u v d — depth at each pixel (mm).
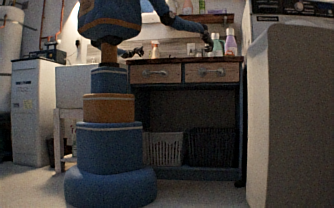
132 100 1555
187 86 2030
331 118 973
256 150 1164
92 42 1831
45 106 2299
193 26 1607
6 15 2293
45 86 2297
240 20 2425
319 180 973
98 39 1585
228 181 1880
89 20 1448
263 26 1622
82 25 1510
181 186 1787
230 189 1685
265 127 1032
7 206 1205
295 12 1568
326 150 973
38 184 1695
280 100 986
